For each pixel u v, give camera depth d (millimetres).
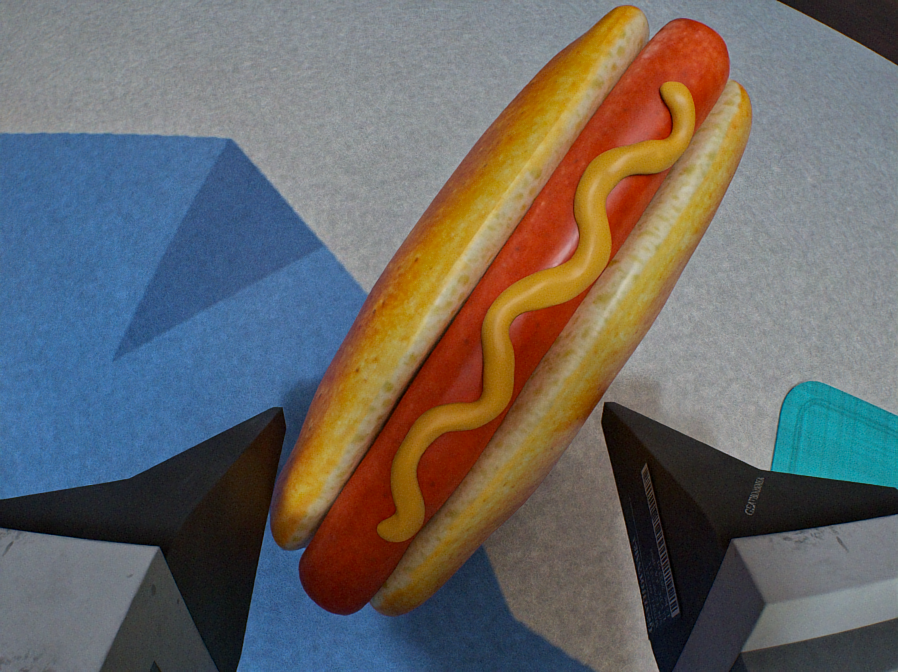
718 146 101
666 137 97
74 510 75
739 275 263
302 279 255
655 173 99
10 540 65
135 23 322
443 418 103
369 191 273
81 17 328
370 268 258
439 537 114
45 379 235
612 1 336
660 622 86
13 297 250
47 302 249
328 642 202
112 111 293
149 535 71
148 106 294
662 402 239
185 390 236
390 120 290
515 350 105
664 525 88
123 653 54
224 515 89
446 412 103
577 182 101
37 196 272
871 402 240
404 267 114
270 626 203
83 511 75
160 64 307
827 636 59
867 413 236
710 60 94
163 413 232
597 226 98
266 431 115
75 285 252
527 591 211
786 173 288
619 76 104
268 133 286
